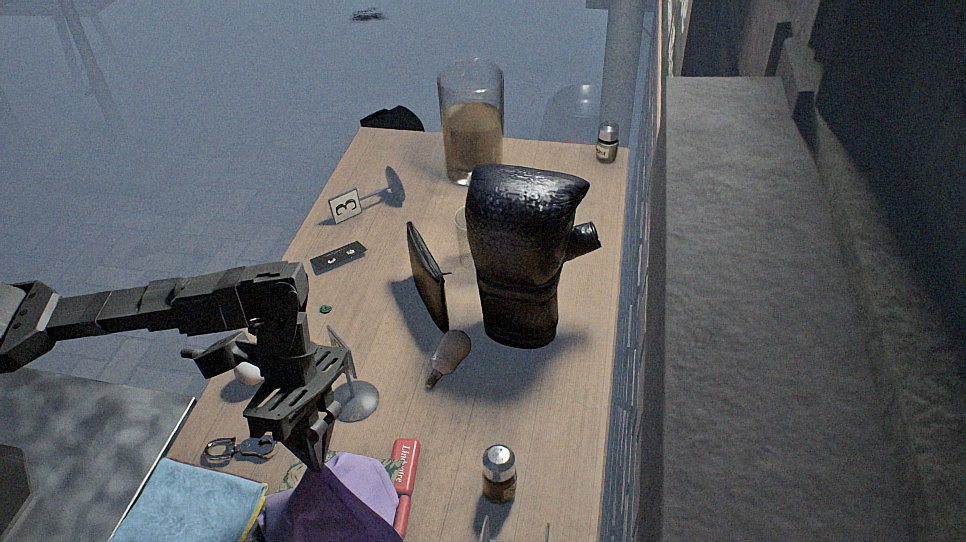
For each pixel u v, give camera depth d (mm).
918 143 219
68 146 3190
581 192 901
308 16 4161
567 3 4184
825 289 207
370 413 956
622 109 1699
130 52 3894
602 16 4046
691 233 233
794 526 155
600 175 1348
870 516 155
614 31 1578
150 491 847
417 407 964
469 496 864
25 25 4254
